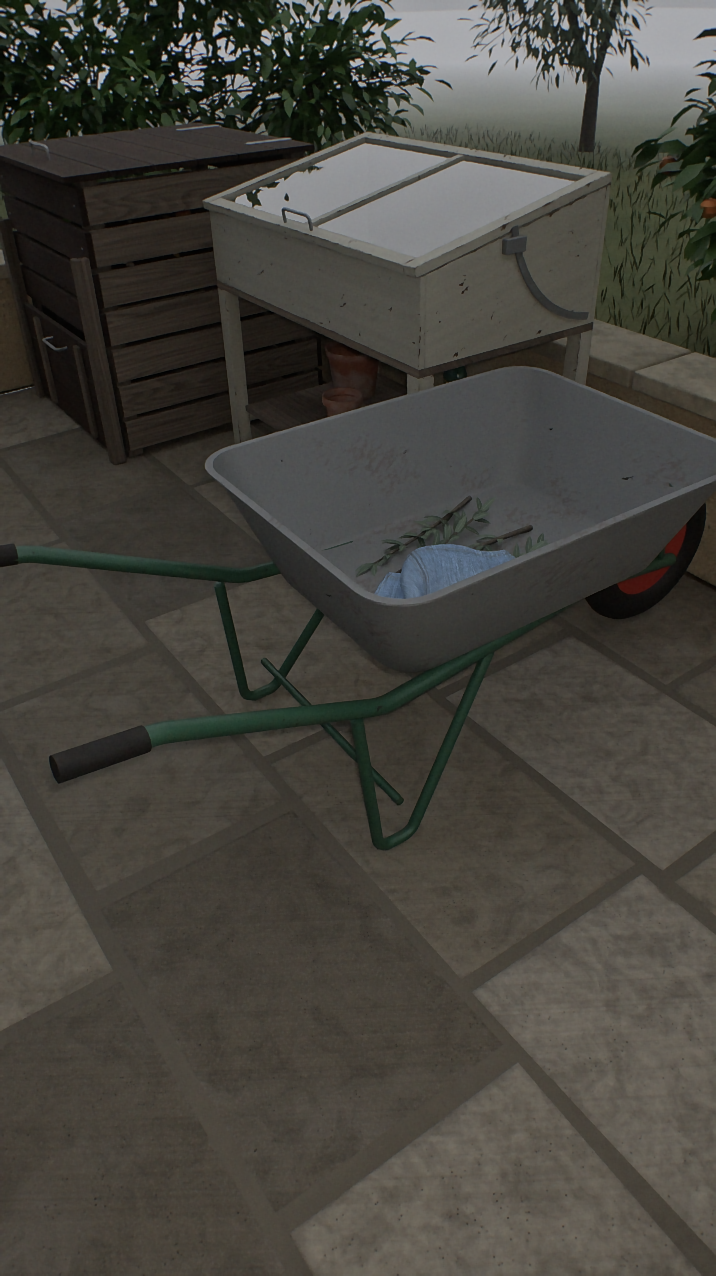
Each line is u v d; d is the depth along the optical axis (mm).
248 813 1673
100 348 2679
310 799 1695
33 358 3299
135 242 2585
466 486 1943
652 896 1500
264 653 2067
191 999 1367
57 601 2262
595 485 1834
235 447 1652
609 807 1663
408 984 1380
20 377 3452
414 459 1860
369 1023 1329
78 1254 1086
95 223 2495
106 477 2829
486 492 1962
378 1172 1157
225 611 1741
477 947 1430
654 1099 1224
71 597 2276
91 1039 1317
